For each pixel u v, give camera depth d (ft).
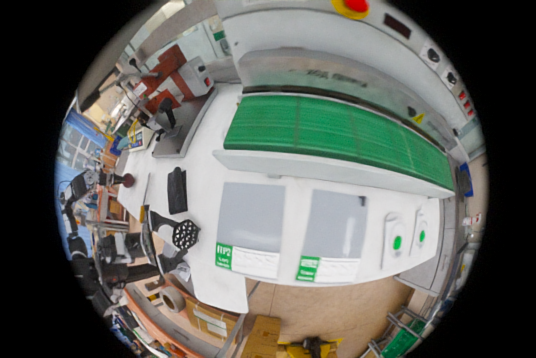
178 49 0.517
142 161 1.243
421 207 0.650
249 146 0.605
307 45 0.425
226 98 1.270
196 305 2.250
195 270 1.504
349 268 0.661
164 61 0.482
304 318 2.434
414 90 0.311
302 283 0.688
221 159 0.685
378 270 0.607
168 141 1.091
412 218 0.654
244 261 0.768
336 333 1.894
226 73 1.346
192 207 0.929
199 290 1.391
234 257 0.782
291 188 0.883
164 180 1.055
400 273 2.008
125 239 0.320
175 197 0.907
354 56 0.385
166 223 0.642
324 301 2.576
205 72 0.952
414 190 0.562
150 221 0.538
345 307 2.336
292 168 0.673
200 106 1.173
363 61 0.388
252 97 0.707
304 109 0.629
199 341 0.820
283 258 0.758
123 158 1.671
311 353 1.170
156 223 0.582
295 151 0.577
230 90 1.320
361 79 0.412
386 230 0.673
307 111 0.622
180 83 0.975
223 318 2.101
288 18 0.245
